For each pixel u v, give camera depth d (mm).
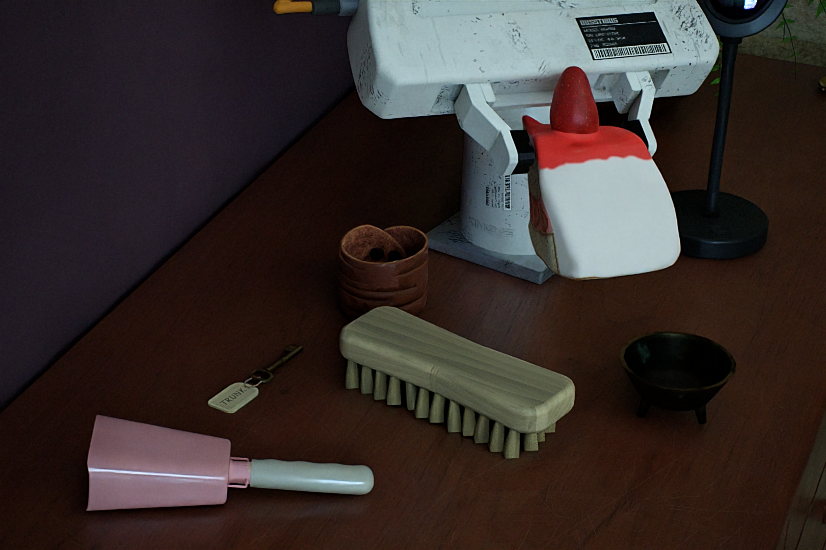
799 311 1455
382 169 1653
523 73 983
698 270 1509
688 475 1252
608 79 1018
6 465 1233
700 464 1264
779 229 1579
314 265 1492
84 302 1398
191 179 1532
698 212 1560
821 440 1647
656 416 1315
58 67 1293
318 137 1708
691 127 1759
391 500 1215
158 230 1493
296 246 1520
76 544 1161
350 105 1775
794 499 1256
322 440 1273
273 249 1514
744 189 1645
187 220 1540
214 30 1516
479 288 1469
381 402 1318
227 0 1528
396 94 965
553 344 1397
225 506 1202
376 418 1300
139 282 1479
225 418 1293
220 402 1307
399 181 1633
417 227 1557
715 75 1875
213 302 1434
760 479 1251
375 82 964
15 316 1306
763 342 1411
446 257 1512
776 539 1207
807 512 1660
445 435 1284
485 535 1185
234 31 1553
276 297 1444
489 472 1247
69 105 1318
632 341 1324
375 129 1728
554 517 1205
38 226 1311
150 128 1444
